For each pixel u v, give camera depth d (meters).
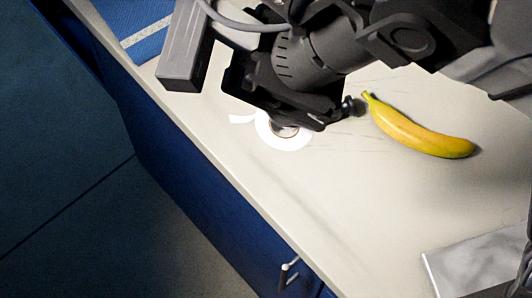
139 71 1.023
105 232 1.848
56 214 1.864
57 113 1.989
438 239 0.928
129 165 1.929
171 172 1.522
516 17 0.425
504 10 0.423
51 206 1.873
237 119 0.685
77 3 1.071
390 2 0.412
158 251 1.831
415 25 0.409
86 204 1.879
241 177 0.958
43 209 1.869
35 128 1.968
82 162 1.929
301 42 0.518
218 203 1.327
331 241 0.924
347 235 0.928
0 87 2.020
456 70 0.444
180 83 0.509
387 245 0.923
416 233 0.931
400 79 1.028
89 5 1.070
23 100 2.004
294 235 0.926
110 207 1.877
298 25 0.493
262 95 0.567
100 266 1.809
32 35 2.097
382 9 0.421
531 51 0.422
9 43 2.084
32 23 2.115
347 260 0.914
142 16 1.054
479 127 0.999
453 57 0.433
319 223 0.934
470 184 0.962
